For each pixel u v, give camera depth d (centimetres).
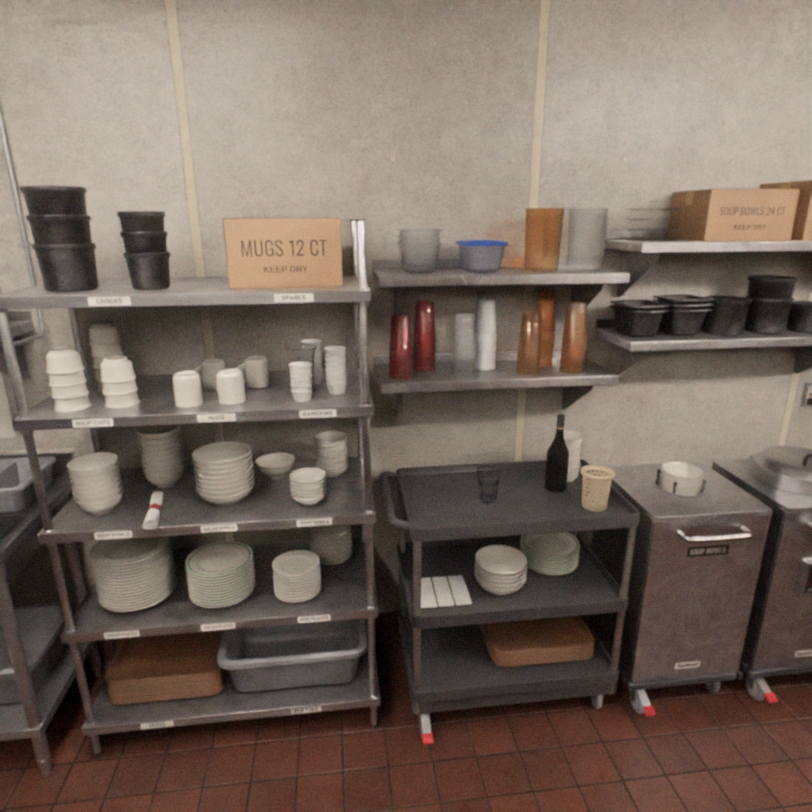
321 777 204.6
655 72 210.3
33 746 200.7
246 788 200.7
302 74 196.6
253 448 235.2
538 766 208.5
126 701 213.1
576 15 201.4
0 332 162.7
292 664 215.6
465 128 208.2
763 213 202.0
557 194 219.2
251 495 206.5
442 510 208.3
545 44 202.8
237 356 223.1
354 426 237.7
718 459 264.3
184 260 210.1
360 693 219.8
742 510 207.7
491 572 210.5
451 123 207.1
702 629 221.7
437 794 198.4
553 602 213.3
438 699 213.1
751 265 237.5
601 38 204.6
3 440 221.9
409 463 245.8
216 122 197.8
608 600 209.7
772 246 204.5
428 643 239.8
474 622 204.5
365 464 188.6
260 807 194.2
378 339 227.8
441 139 208.3
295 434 235.6
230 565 207.6
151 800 196.9
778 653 230.4
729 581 216.1
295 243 174.4
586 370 219.5
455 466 238.8
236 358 223.3
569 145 214.3
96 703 215.6
